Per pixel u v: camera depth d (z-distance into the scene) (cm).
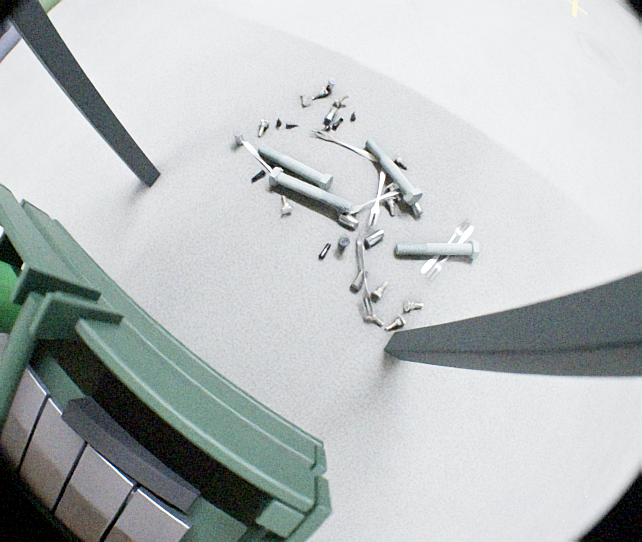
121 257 57.1
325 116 64.6
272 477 17.5
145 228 58.8
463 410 51.4
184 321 54.5
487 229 60.6
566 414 50.5
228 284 56.5
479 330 23.6
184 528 24.4
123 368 18.7
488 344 20.7
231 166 62.5
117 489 25.0
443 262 58.3
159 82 68.6
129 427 28.8
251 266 57.5
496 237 60.2
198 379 27.5
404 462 48.9
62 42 26.3
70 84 31.5
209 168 62.3
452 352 26.2
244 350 53.6
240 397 30.9
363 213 60.6
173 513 25.3
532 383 52.6
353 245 59.0
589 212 62.8
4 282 22.5
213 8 76.8
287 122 64.3
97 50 73.2
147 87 68.3
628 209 63.8
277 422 30.4
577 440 48.7
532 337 15.8
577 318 12.6
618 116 73.2
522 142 66.7
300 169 60.2
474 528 44.2
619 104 75.0
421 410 51.5
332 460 48.9
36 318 15.4
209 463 28.4
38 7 20.0
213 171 62.2
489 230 60.5
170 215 59.6
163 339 31.3
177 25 74.8
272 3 77.2
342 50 71.8
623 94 77.0
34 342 16.4
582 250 60.1
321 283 57.1
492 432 50.1
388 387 52.6
